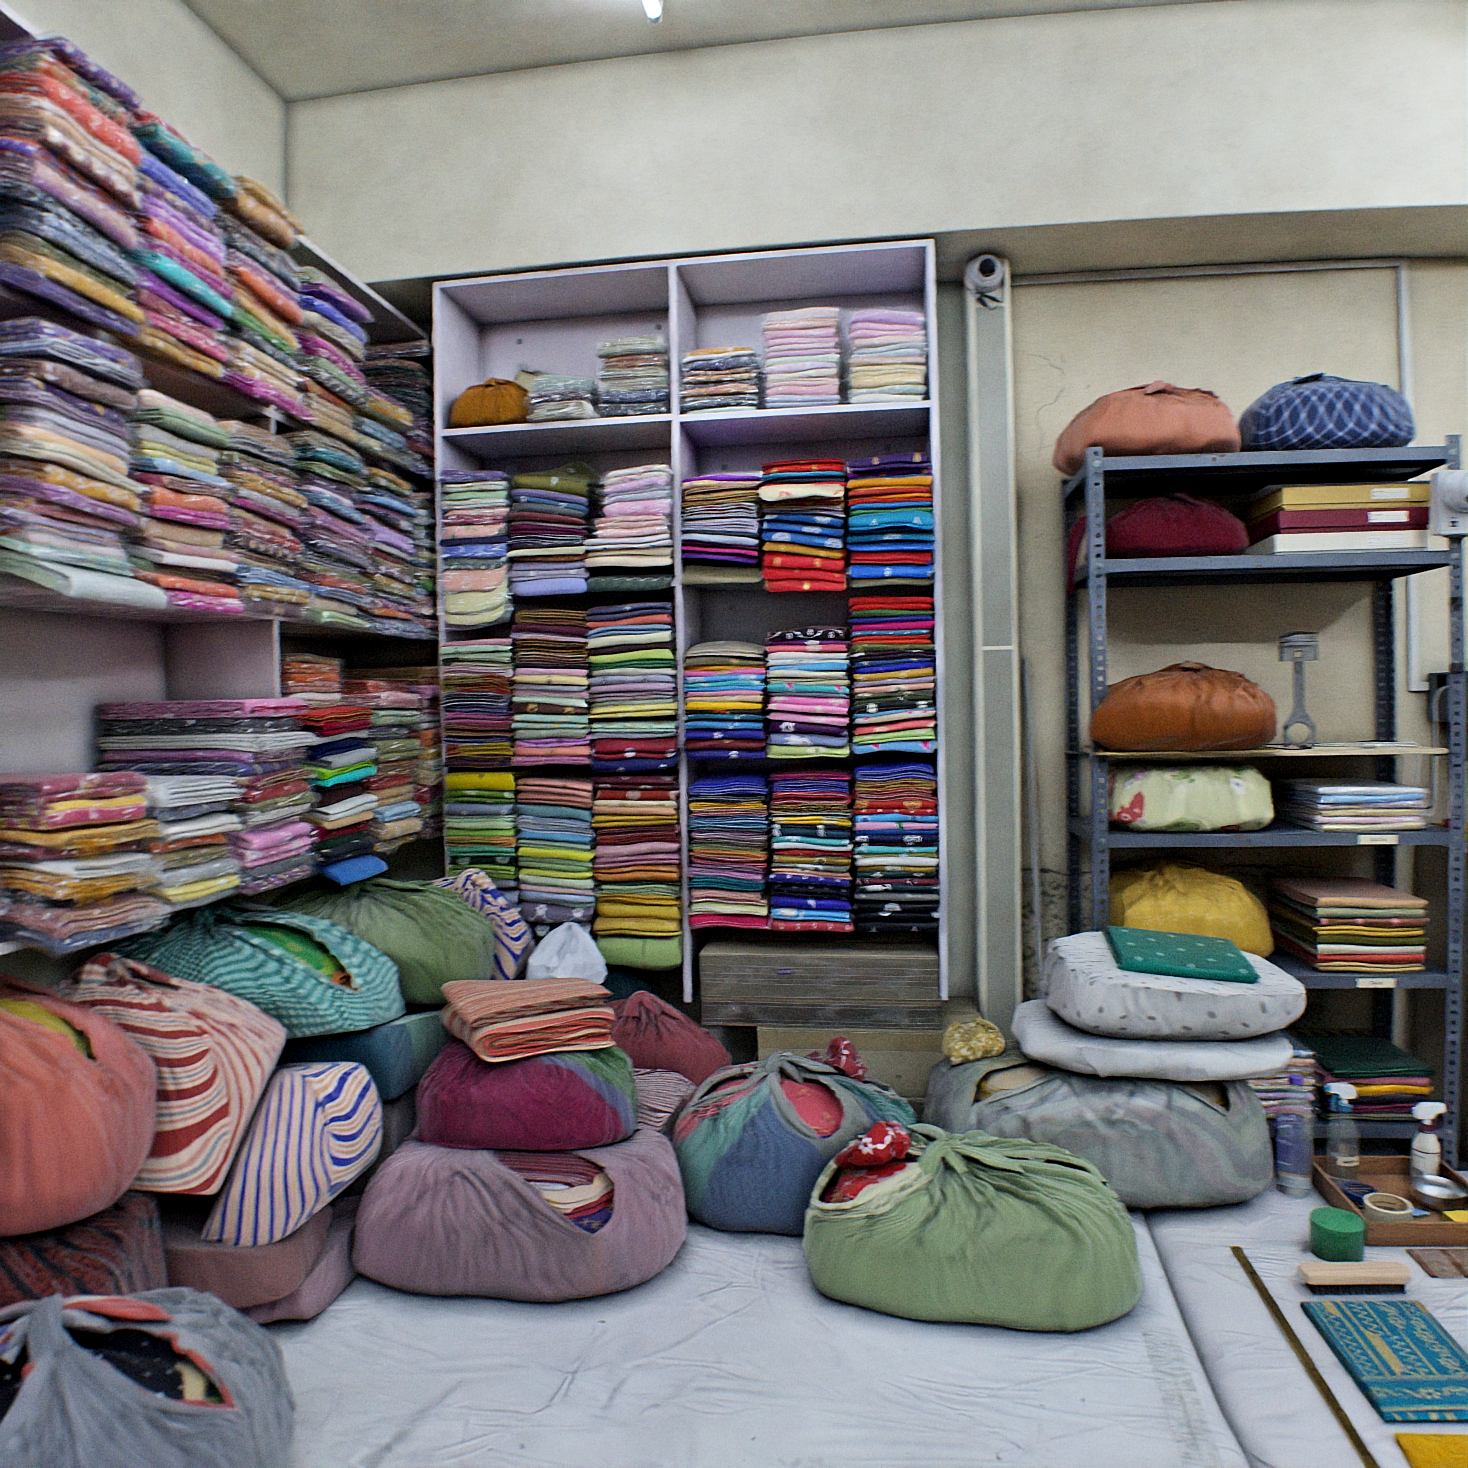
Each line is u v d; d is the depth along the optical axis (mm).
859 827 2681
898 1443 1489
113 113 1696
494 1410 1579
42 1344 1217
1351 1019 2813
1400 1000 2792
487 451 3025
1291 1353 1655
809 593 2998
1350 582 2784
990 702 2800
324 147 2841
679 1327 1798
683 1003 3092
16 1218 1385
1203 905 2521
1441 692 2686
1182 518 2528
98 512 1641
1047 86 2550
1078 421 2633
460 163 2783
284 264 2235
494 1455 1477
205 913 2138
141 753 2108
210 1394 1308
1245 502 2687
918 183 2605
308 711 2408
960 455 2930
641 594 2944
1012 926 2807
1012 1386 1613
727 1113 2157
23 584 1611
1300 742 2612
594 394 2795
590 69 2723
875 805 2683
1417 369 2741
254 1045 1830
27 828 1558
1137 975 2175
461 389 2975
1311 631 2803
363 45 2611
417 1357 1715
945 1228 1805
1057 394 2886
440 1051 2337
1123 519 2572
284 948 2114
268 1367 1410
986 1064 2342
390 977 2249
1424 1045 2716
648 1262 1897
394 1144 2137
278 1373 1442
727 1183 2102
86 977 1779
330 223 2844
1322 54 2449
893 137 2611
